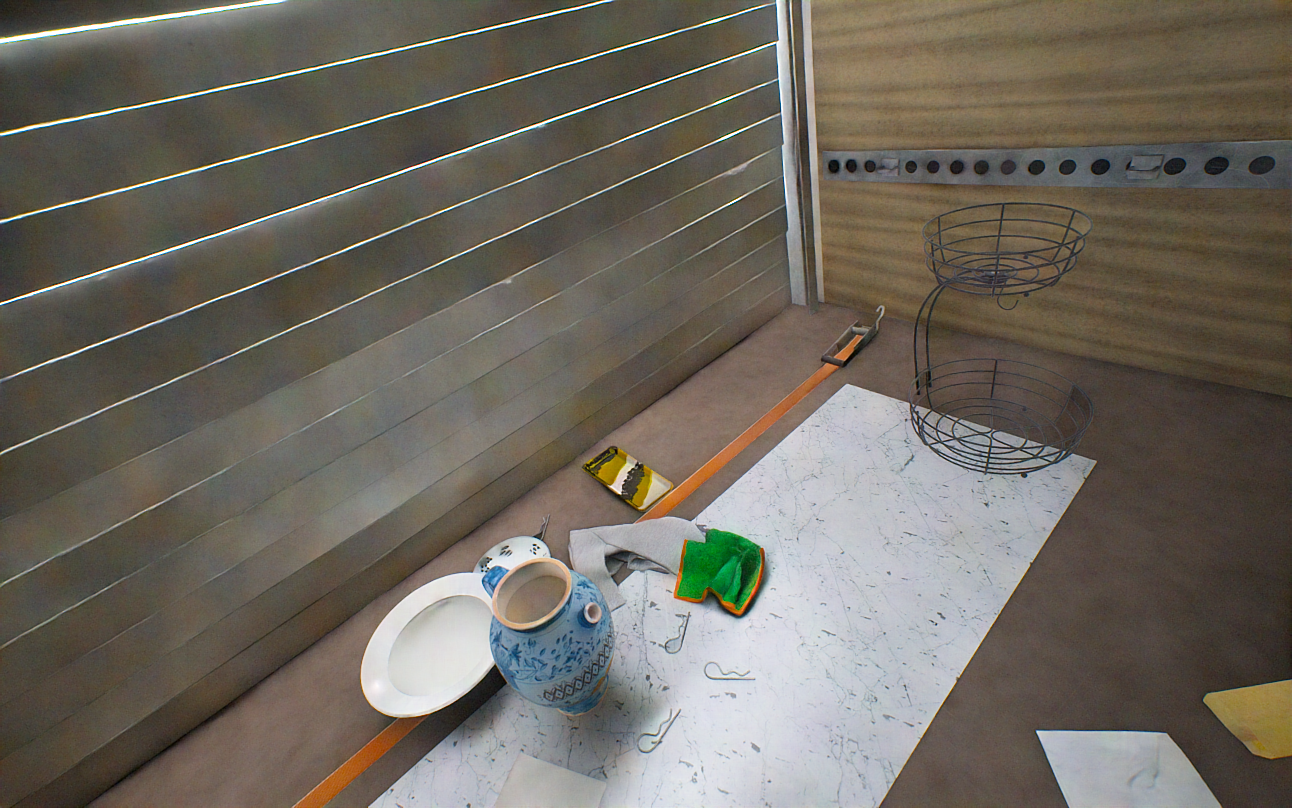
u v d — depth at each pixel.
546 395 1.206
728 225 1.406
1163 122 0.951
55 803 0.848
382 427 0.986
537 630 0.696
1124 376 1.143
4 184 0.626
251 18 0.713
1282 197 0.899
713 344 1.514
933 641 0.790
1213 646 0.719
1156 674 0.706
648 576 0.990
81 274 0.682
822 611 0.863
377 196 0.868
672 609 0.924
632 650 0.879
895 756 0.688
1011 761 0.663
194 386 0.789
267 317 0.821
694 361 1.484
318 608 1.015
